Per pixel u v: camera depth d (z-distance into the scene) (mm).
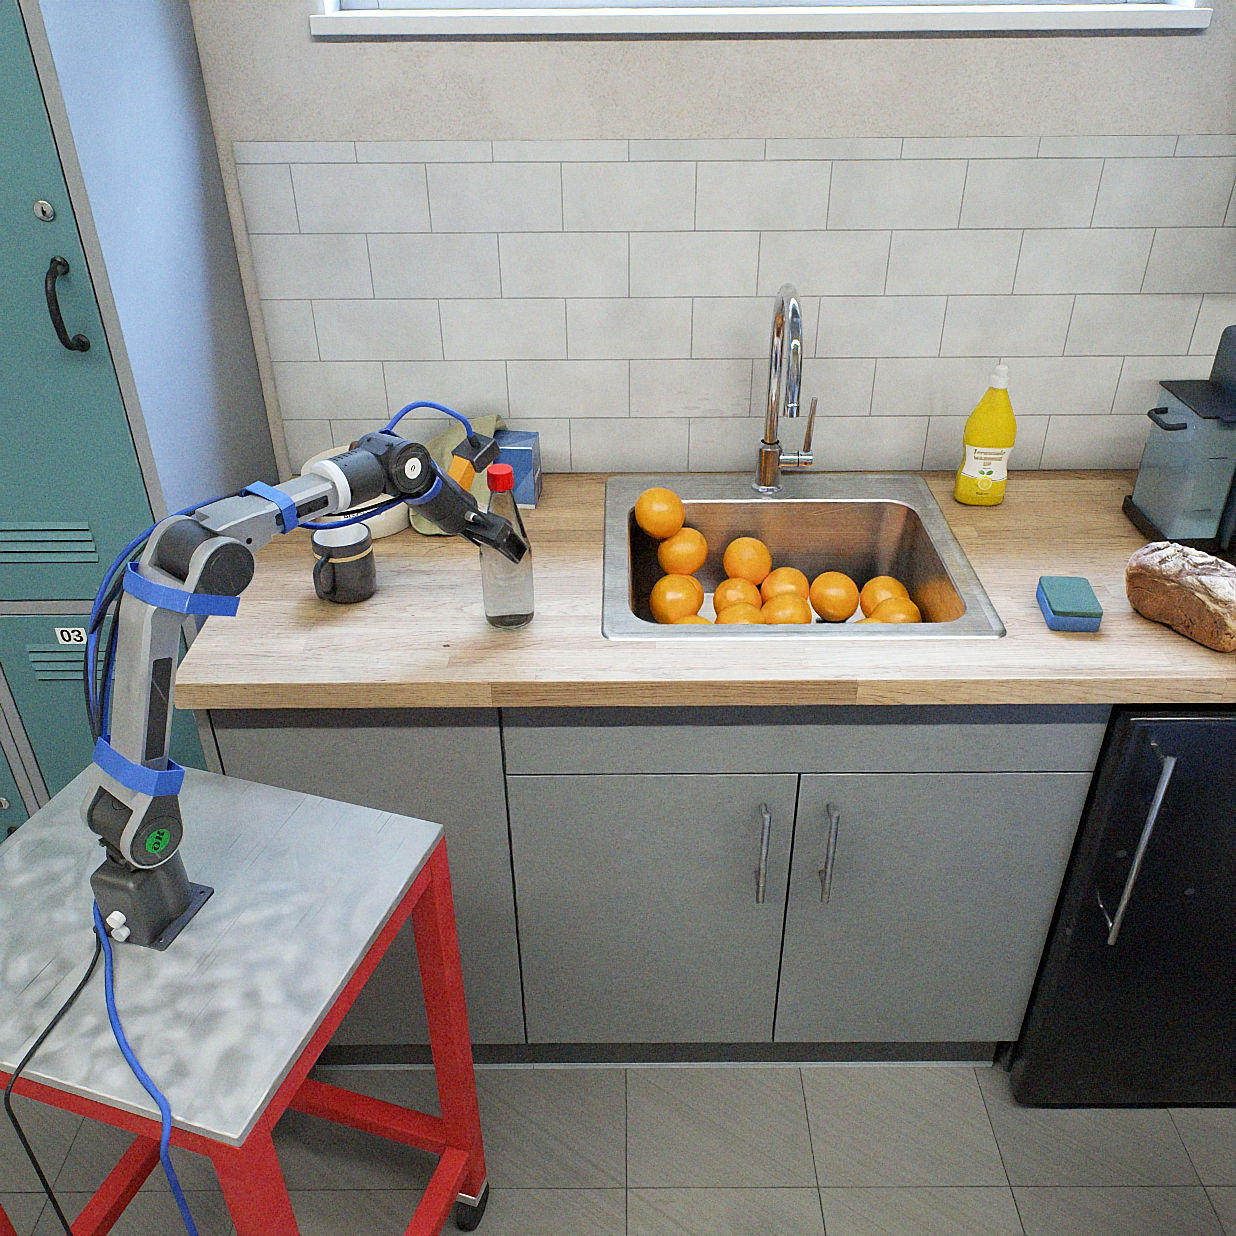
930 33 1558
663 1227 1724
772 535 1839
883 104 1606
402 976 1739
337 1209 1752
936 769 1517
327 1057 1947
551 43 1563
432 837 1298
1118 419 1856
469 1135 1590
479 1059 1951
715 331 1775
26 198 1231
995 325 1771
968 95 1600
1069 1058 1787
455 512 1322
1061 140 1625
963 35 1559
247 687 1392
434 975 1412
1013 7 1576
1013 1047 1873
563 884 1633
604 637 1471
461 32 1538
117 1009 1096
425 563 1644
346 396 1832
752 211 1677
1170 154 1636
